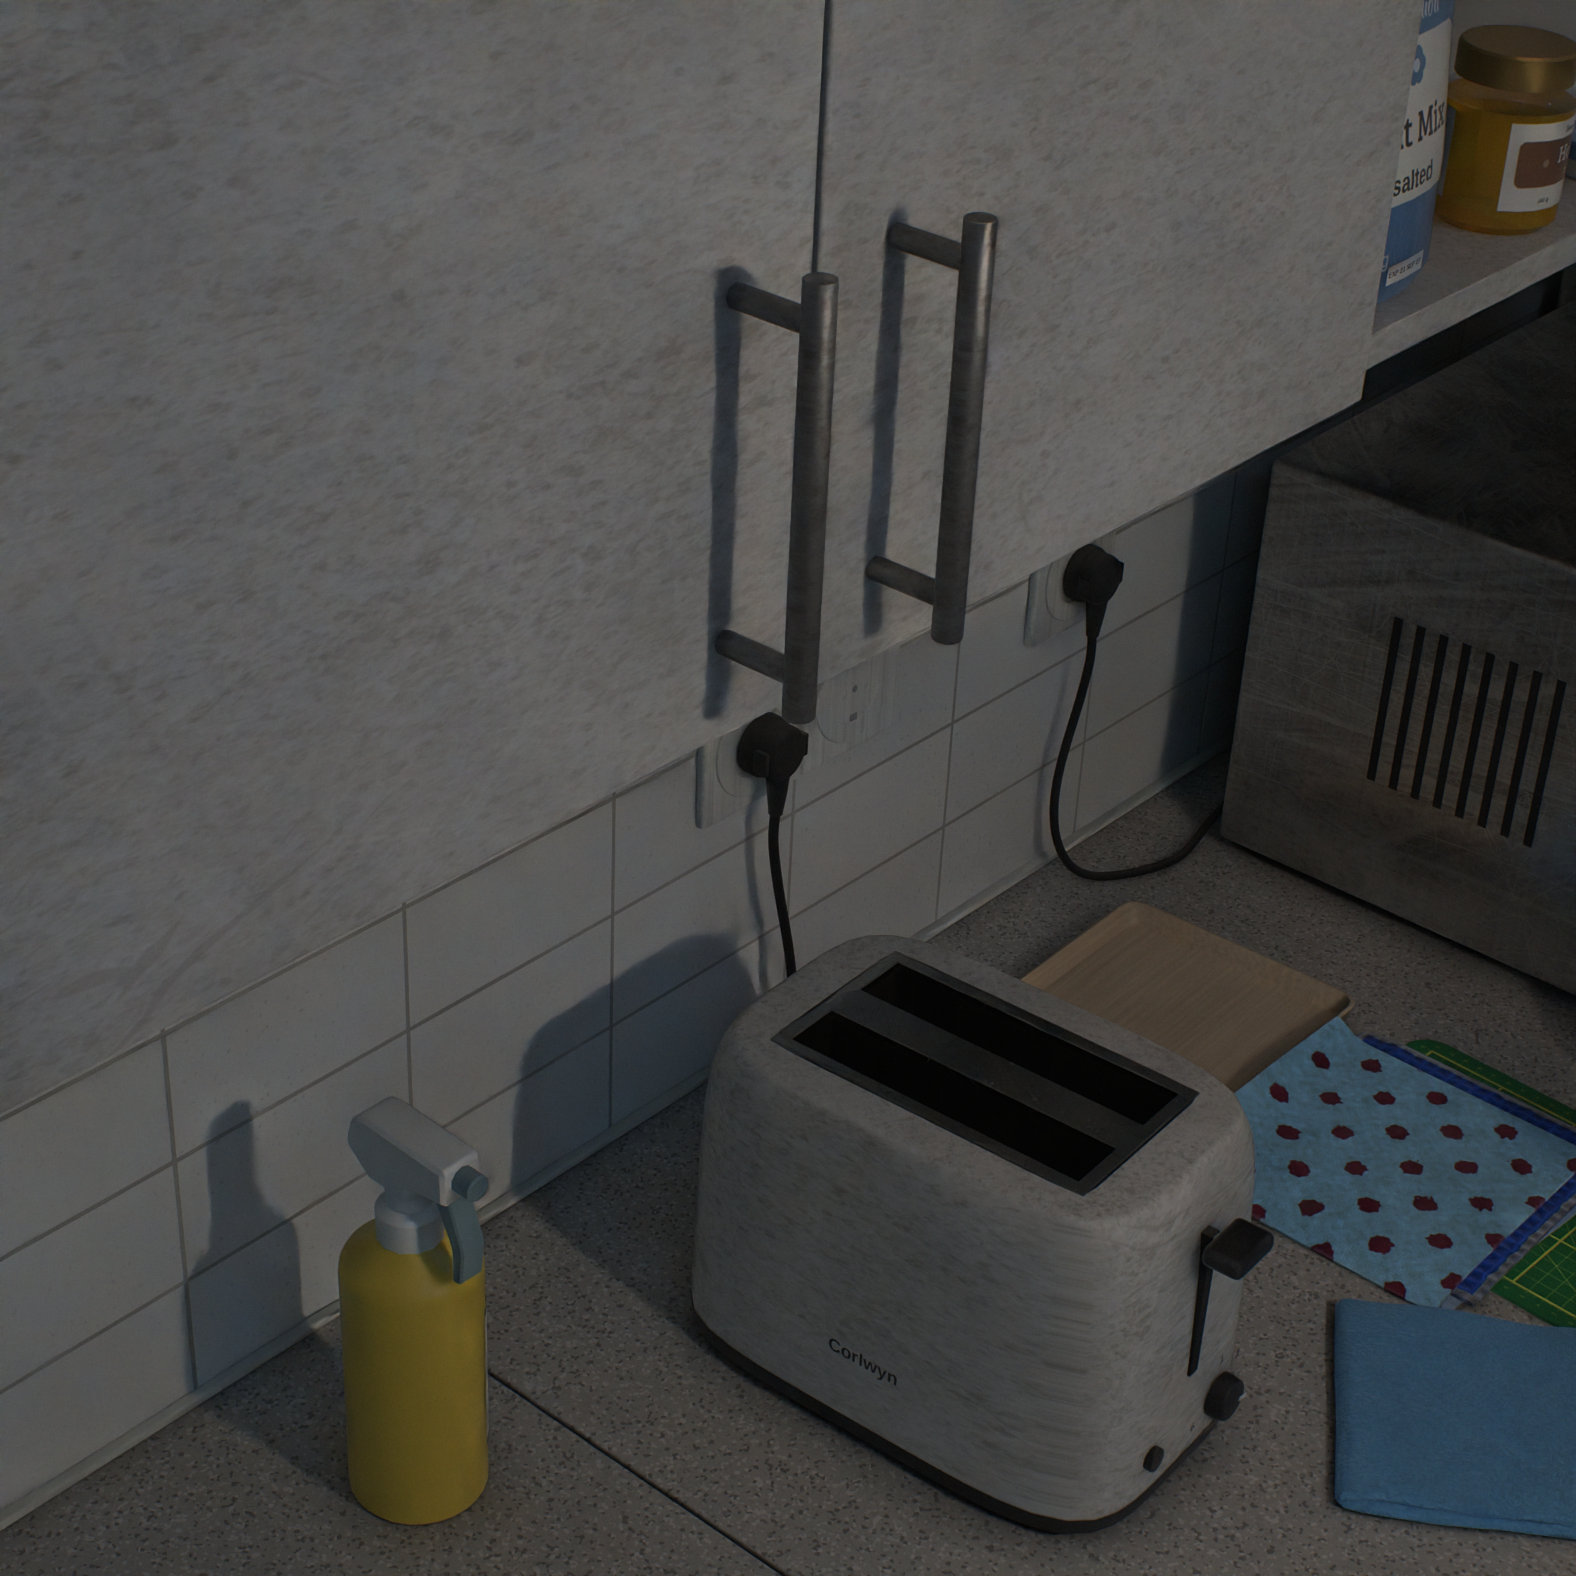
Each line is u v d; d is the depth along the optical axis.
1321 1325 1.511
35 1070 0.818
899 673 1.678
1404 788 1.789
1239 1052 1.712
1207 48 1.090
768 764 1.554
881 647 1.074
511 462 0.876
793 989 1.427
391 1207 1.289
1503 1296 1.535
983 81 0.988
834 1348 1.399
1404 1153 1.625
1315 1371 1.480
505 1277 1.517
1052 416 1.105
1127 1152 1.323
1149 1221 1.291
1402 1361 1.471
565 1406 1.435
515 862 1.467
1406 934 1.837
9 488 0.733
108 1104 1.304
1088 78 1.036
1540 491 1.737
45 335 0.723
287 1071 1.391
